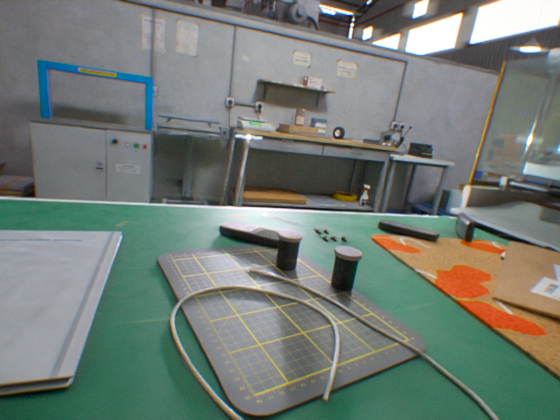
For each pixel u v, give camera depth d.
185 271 0.424
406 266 0.544
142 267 0.426
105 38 3.134
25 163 3.248
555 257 0.555
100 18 3.077
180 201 3.595
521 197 1.048
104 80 3.231
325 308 0.380
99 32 3.107
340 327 0.347
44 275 0.358
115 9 3.089
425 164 3.854
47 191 2.783
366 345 0.323
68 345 0.263
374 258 0.561
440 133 4.534
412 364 0.309
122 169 2.899
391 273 0.509
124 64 3.240
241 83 3.602
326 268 0.496
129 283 0.384
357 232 0.695
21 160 3.231
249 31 3.472
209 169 3.779
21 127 3.152
